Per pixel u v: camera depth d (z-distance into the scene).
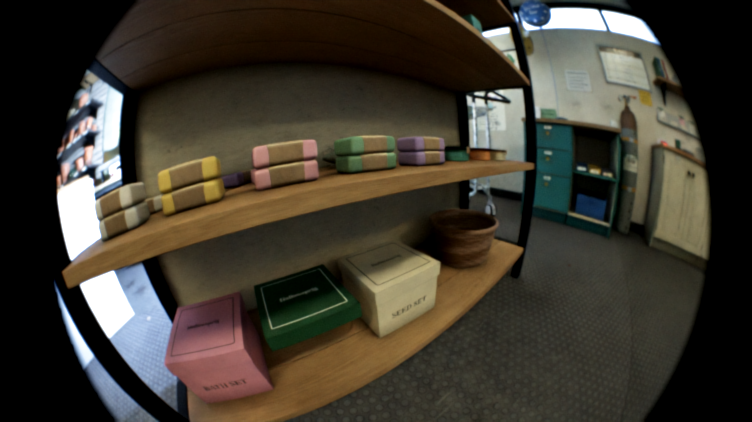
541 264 0.892
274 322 0.308
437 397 0.393
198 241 0.143
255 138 0.442
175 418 0.106
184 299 0.384
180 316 0.271
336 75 0.516
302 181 0.262
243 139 0.424
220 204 0.184
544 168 1.370
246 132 0.423
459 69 0.542
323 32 0.308
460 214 0.849
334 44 0.374
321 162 0.568
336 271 0.681
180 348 0.198
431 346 0.566
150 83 0.186
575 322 0.481
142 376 0.216
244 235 0.481
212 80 0.319
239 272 0.487
